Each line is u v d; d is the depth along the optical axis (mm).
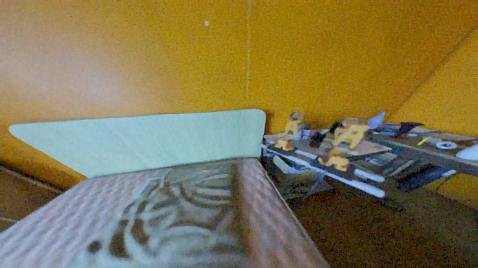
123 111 617
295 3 485
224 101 698
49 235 443
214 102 689
